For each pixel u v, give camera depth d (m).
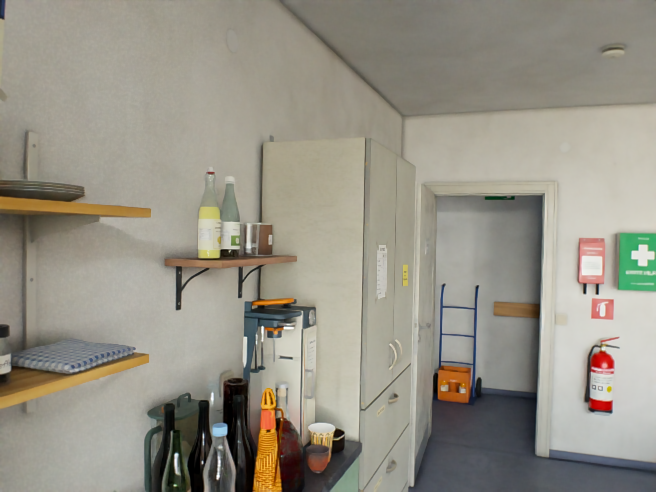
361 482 1.929
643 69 2.940
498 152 4.033
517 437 4.292
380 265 2.070
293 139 2.368
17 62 1.083
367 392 1.948
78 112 1.240
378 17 2.358
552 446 3.892
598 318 3.777
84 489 1.275
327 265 1.974
